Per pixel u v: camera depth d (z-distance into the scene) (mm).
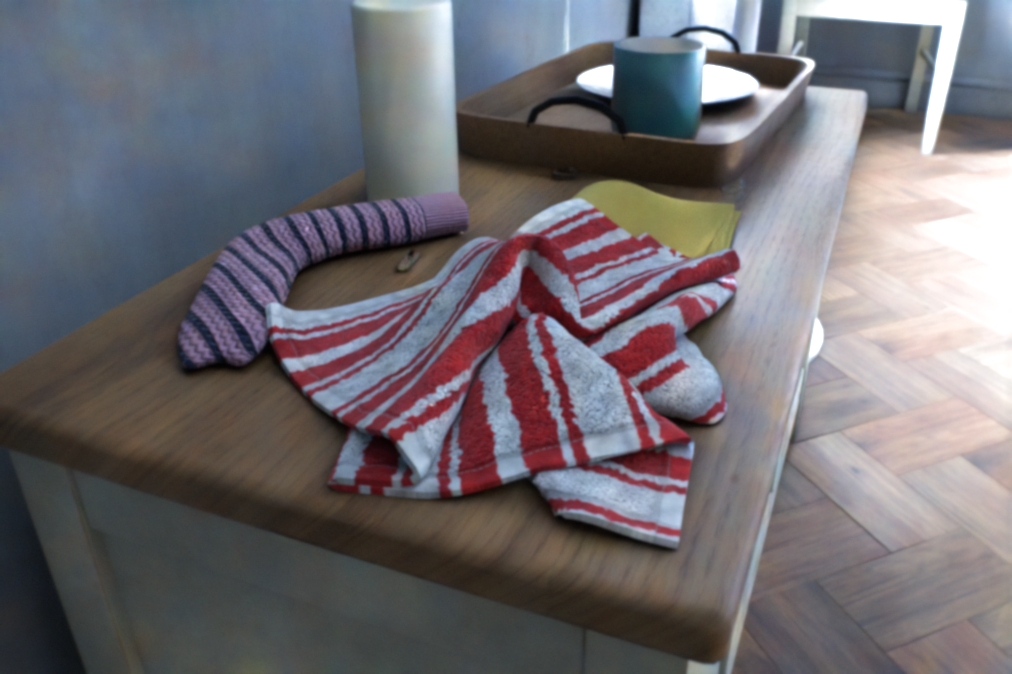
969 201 2089
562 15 1351
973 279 1706
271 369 486
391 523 374
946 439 1241
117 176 607
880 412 1303
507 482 397
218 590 487
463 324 432
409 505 383
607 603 340
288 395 462
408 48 635
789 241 638
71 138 565
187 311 549
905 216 2005
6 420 451
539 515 377
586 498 369
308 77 788
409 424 390
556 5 1320
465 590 369
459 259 567
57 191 563
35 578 601
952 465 1188
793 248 627
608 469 392
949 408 1310
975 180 2224
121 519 481
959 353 1454
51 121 549
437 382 407
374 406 424
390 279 588
